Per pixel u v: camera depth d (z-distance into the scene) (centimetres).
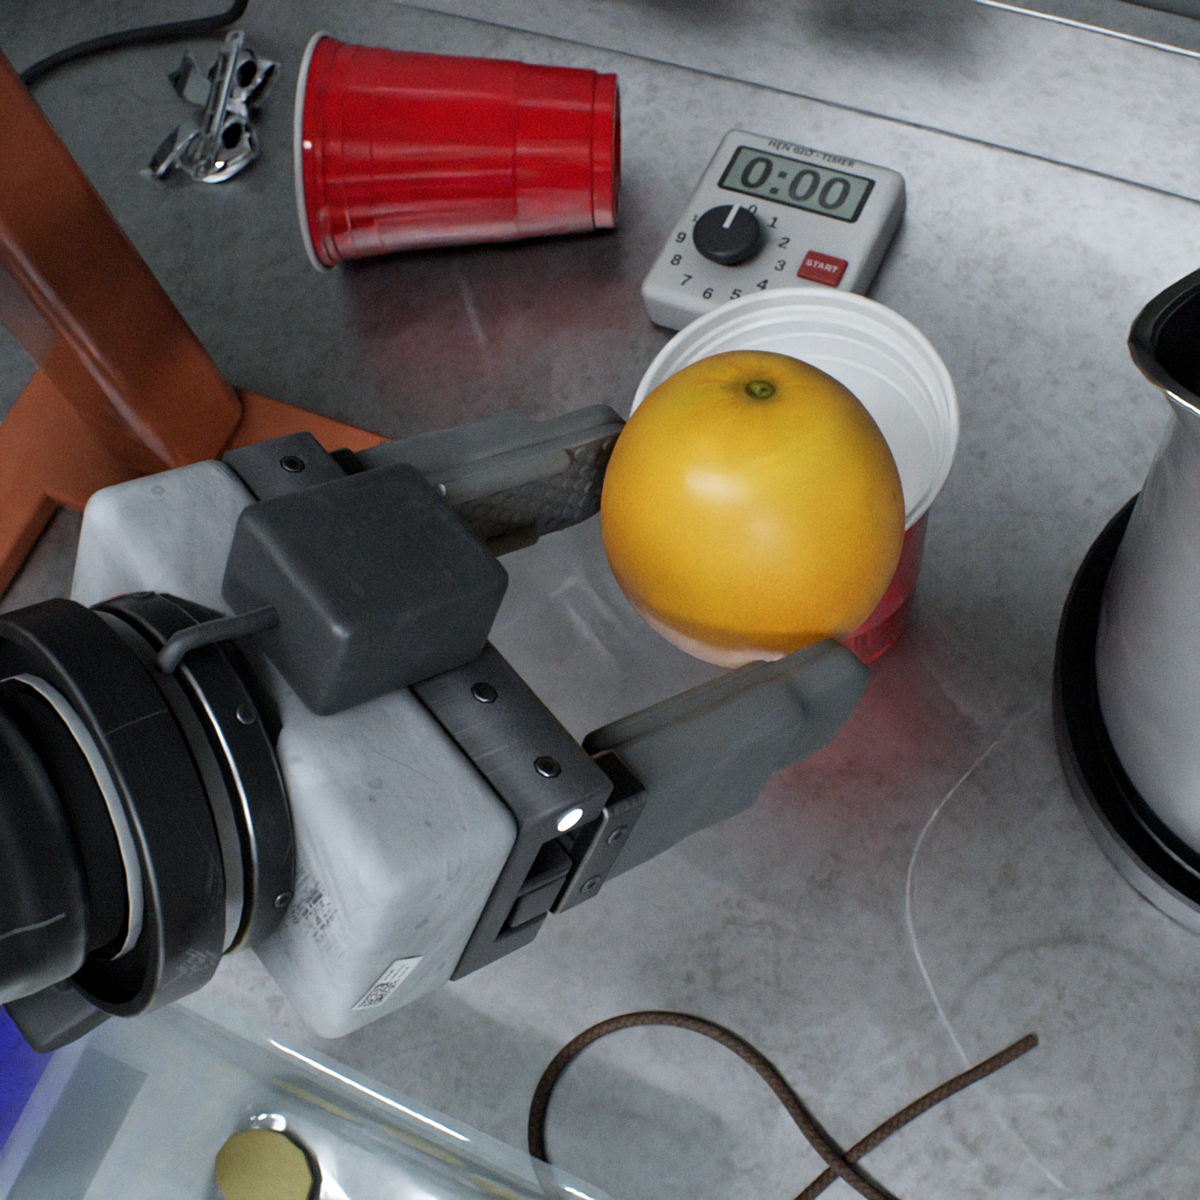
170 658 26.5
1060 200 65.3
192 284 71.2
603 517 36.6
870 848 55.7
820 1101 52.4
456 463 35.2
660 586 35.3
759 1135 52.3
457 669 29.8
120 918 26.7
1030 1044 51.5
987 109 65.1
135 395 58.9
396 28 75.6
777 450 34.1
